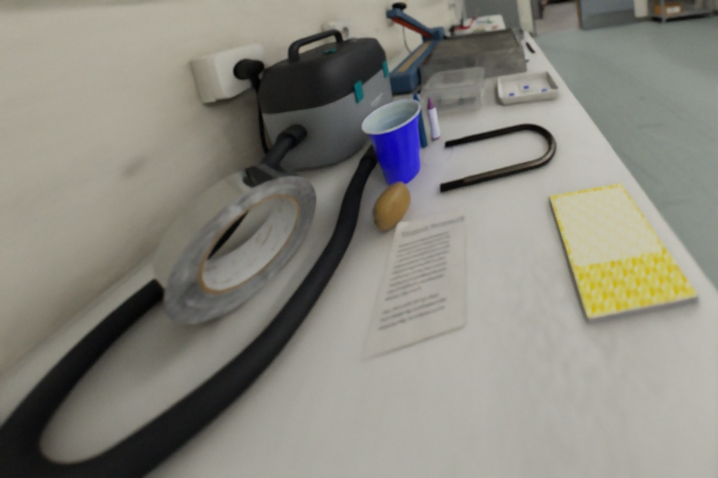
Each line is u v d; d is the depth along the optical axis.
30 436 0.172
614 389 0.169
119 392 0.198
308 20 0.640
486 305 0.221
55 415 0.191
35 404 0.184
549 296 0.222
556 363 0.183
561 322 0.204
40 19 0.263
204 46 0.406
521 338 0.198
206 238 0.228
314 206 0.310
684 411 0.157
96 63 0.295
